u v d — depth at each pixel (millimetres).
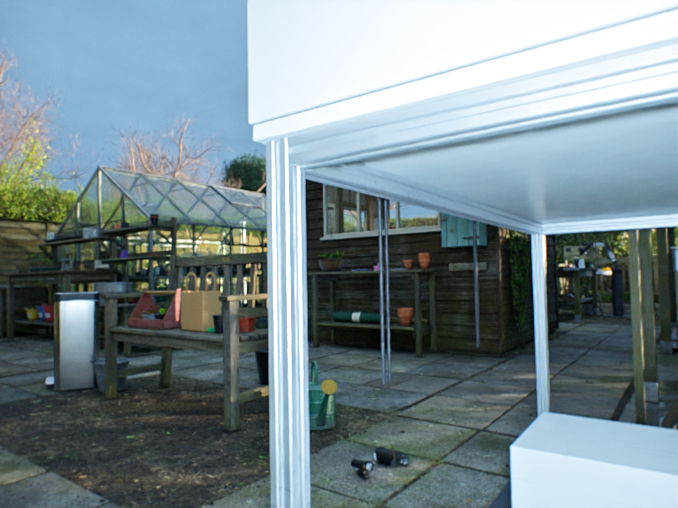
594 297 8401
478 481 1686
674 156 666
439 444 2059
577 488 666
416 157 643
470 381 3265
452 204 929
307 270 5630
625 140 580
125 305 4644
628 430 778
